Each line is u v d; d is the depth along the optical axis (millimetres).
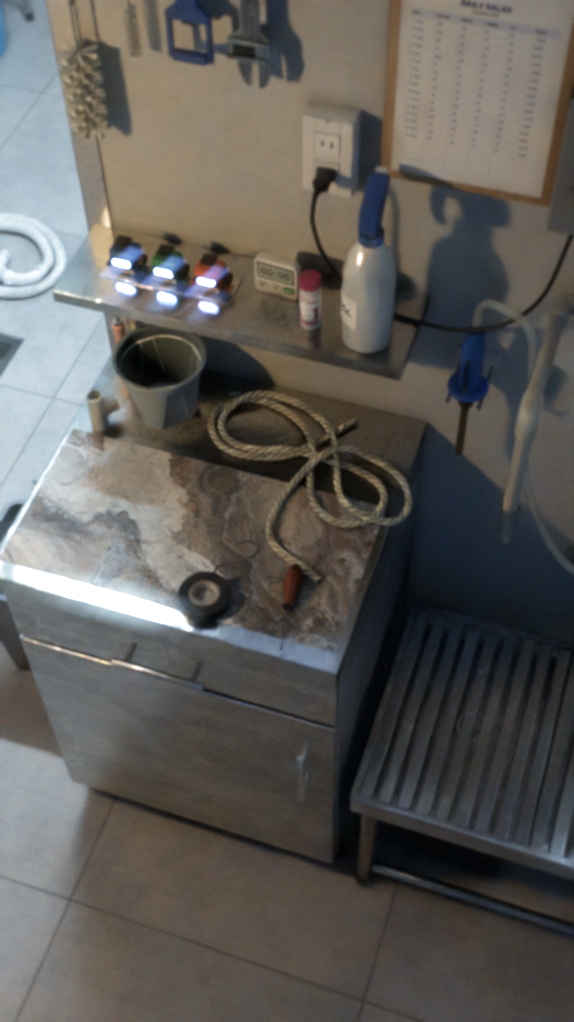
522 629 2326
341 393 2067
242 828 2387
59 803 2578
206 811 2381
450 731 2208
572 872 2066
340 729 1986
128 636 1933
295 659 1783
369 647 2085
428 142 1611
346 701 1973
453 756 2179
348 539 1907
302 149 1712
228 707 2008
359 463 1998
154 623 1830
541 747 2185
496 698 2245
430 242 1762
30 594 1889
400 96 1574
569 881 2451
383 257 1651
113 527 1932
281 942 2394
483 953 2372
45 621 1988
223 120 1719
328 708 1898
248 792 2245
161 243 1919
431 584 2405
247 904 2440
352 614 1826
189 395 2003
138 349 2043
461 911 2421
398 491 1961
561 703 2286
